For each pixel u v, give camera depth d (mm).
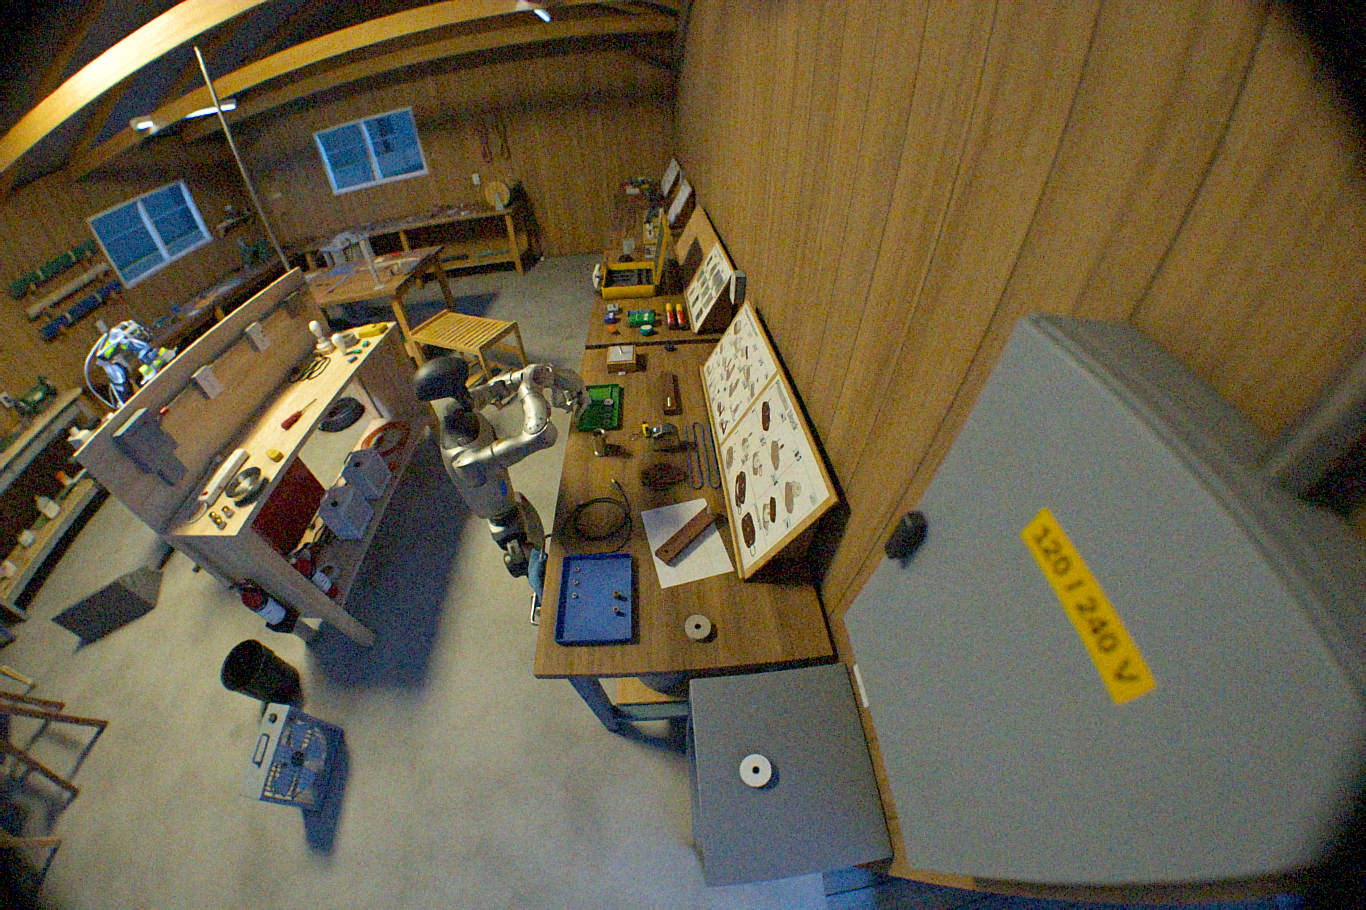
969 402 441
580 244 5102
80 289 2198
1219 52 115
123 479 920
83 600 1403
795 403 986
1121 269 235
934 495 348
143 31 779
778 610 924
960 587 311
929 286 491
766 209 1179
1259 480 123
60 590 1713
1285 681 82
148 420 982
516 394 3026
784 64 851
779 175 1022
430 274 5101
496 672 1644
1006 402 255
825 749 695
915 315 531
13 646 1355
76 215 2018
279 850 1063
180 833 1005
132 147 2378
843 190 687
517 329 2825
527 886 1100
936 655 340
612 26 3041
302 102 3414
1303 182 98
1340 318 97
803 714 744
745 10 1072
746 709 758
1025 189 311
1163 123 170
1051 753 201
